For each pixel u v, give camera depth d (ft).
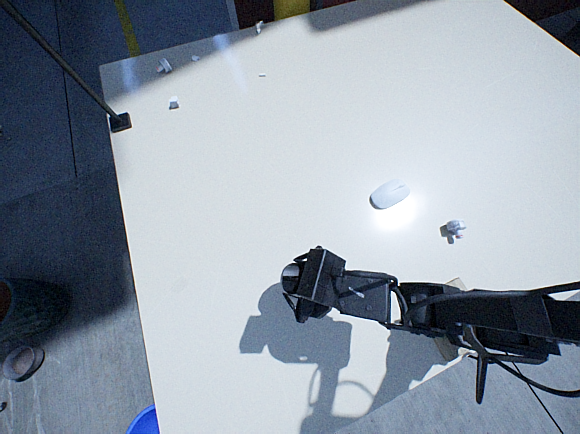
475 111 2.310
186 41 6.822
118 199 4.840
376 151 2.116
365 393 1.422
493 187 1.979
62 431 3.393
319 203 1.913
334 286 0.891
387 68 2.543
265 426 1.358
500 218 1.870
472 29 2.820
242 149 2.117
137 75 2.481
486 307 0.756
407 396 3.577
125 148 2.115
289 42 2.705
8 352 3.772
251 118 2.259
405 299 1.008
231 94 2.380
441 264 1.726
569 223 1.857
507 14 2.944
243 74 2.495
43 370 3.680
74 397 3.549
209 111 2.290
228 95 2.375
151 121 2.238
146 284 1.660
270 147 2.127
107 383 3.620
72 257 4.371
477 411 3.510
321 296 0.840
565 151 2.128
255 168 2.039
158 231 1.813
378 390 1.428
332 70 2.526
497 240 1.799
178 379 1.444
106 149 5.325
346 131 2.203
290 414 1.381
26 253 4.395
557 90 2.429
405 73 2.514
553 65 2.579
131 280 4.217
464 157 2.096
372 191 1.958
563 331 0.581
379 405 1.399
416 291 0.997
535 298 0.635
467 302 0.815
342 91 2.405
